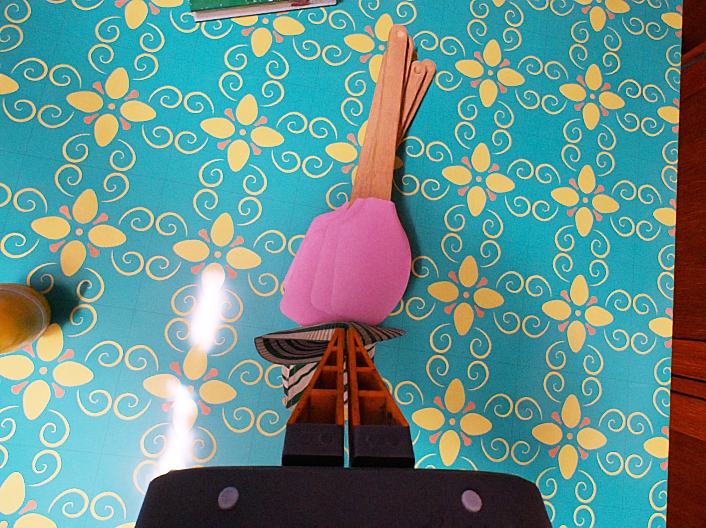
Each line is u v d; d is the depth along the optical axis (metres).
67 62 0.336
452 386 0.345
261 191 0.344
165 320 0.320
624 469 0.356
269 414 0.322
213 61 0.353
